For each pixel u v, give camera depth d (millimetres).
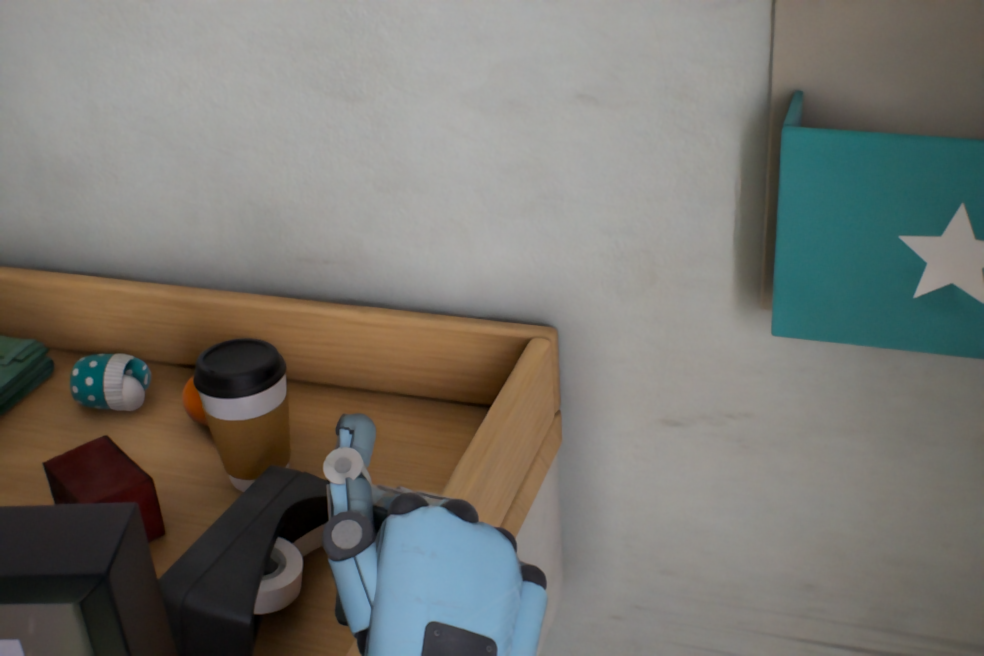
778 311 838
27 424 1035
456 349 993
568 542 1103
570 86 889
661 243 928
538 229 955
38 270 1114
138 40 984
